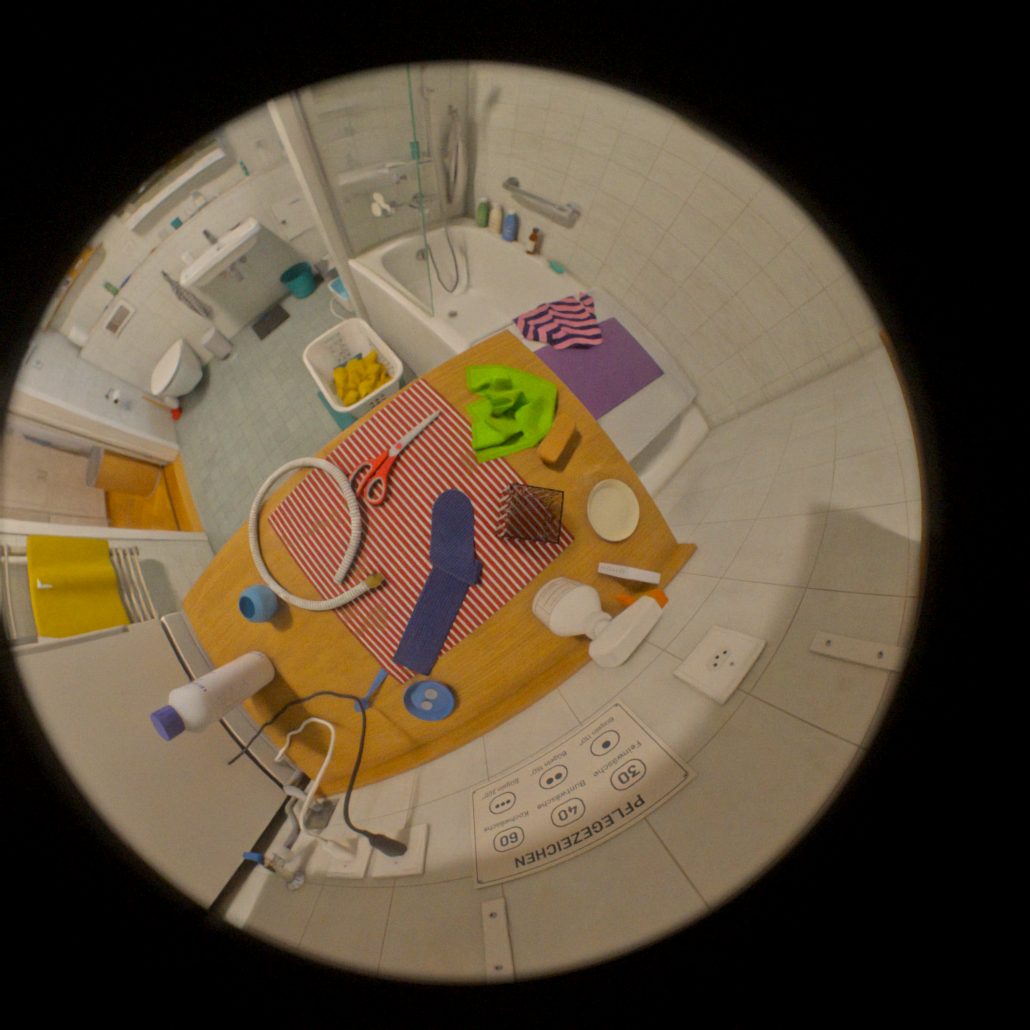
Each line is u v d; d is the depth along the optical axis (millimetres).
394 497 435
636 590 426
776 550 210
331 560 428
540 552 431
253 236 650
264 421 1368
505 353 455
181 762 190
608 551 433
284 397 1378
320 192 410
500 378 417
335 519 432
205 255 596
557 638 423
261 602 369
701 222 221
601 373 730
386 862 149
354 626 421
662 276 510
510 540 432
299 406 1374
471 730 377
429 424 443
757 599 196
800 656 96
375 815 260
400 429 442
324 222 567
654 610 208
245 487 1342
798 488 218
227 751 312
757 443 416
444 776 306
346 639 421
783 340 282
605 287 746
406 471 438
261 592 380
